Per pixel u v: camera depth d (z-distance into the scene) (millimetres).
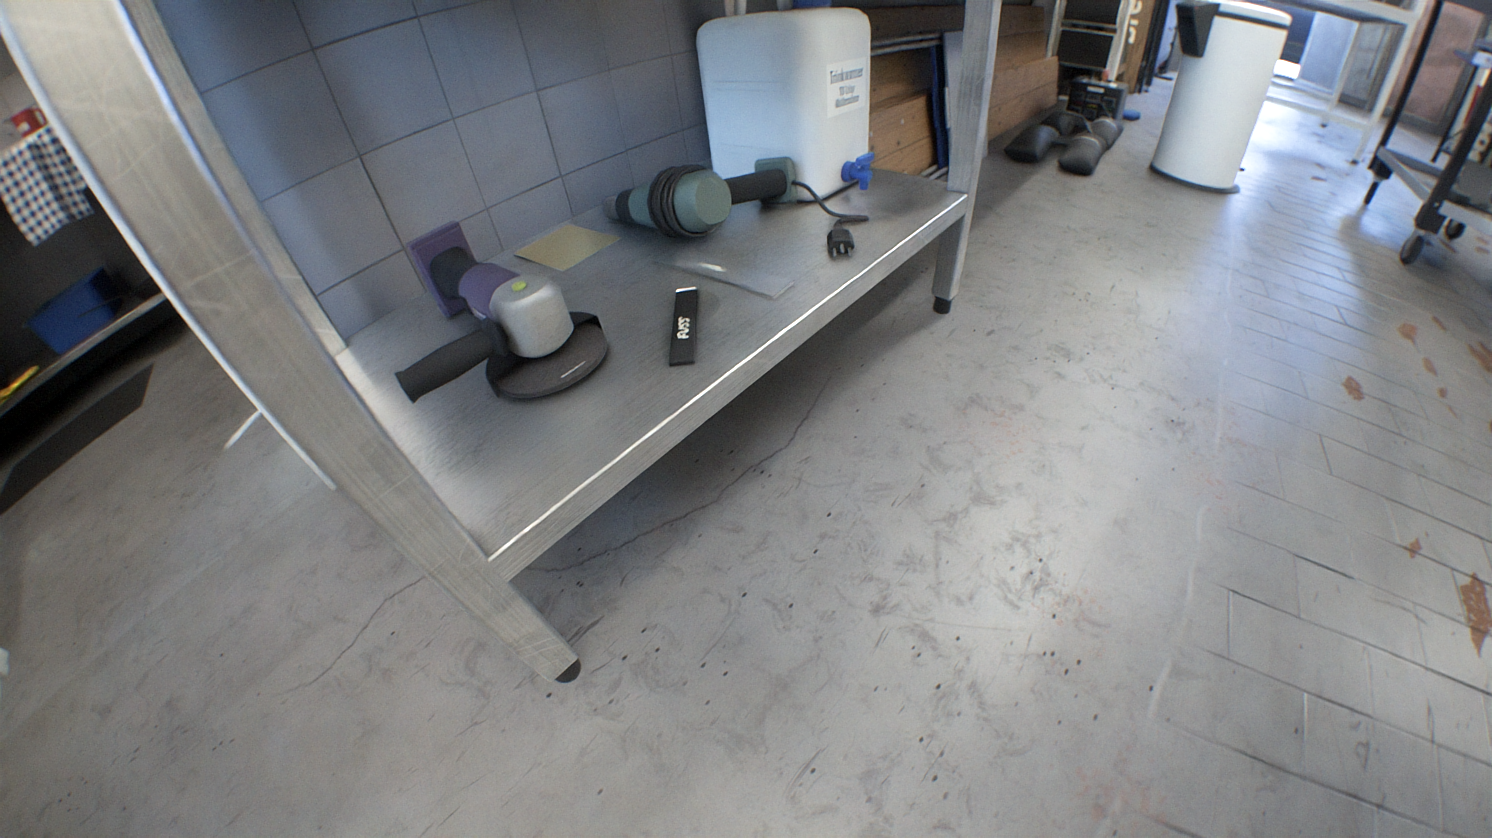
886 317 911
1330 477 517
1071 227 1124
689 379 465
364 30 506
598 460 405
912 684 461
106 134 111
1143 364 738
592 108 802
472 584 343
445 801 420
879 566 561
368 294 678
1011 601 504
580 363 481
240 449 896
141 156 123
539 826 402
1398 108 980
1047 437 659
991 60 588
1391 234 1036
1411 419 547
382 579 625
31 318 1117
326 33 476
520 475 404
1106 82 1763
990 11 532
